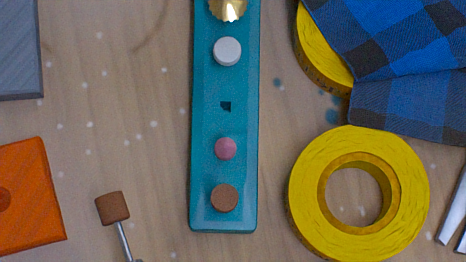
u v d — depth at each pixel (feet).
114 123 2.016
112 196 1.828
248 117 1.957
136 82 2.027
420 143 2.024
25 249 1.959
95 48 2.034
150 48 2.037
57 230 1.923
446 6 1.949
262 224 1.997
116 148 2.010
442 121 1.947
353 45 1.917
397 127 1.920
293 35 2.013
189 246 1.989
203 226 1.929
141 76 2.029
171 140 2.014
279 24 2.048
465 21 1.939
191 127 1.955
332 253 1.888
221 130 1.952
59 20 2.040
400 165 1.911
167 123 2.018
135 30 2.040
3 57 1.962
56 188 1.998
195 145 1.948
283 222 1.999
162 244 1.988
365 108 1.921
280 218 1.999
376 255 1.889
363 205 2.006
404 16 1.925
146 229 1.991
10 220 1.923
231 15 1.904
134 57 2.034
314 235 1.892
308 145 1.913
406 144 1.917
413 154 1.914
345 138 1.915
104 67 2.030
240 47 1.895
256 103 1.960
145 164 2.007
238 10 1.905
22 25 1.970
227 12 1.903
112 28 2.040
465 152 2.023
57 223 1.925
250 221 1.932
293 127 2.022
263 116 2.024
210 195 1.937
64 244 1.985
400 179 1.908
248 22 1.980
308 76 2.026
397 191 1.911
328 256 1.891
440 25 1.923
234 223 1.931
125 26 2.041
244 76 1.967
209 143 1.949
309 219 1.895
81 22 2.040
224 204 1.846
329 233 1.893
